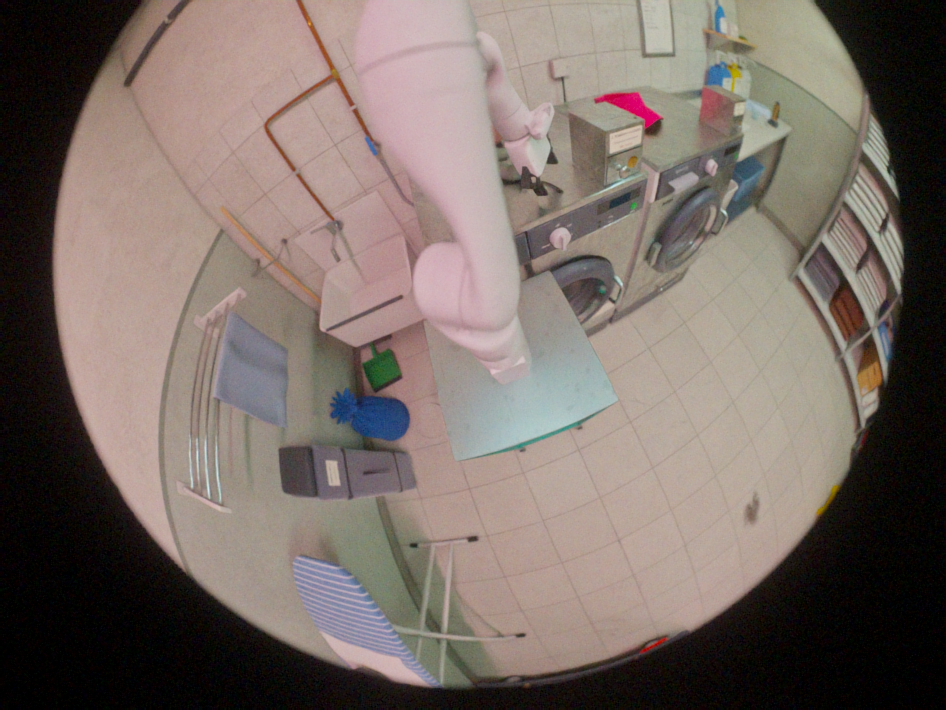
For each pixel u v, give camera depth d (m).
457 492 1.034
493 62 0.336
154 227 0.438
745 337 0.991
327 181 0.959
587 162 0.609
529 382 0.468
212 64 0.400
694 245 0.964
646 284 1.107
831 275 0.553
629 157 0.537
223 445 0.448
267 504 0.446
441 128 0.152
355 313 1.301
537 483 0.979
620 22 0.744
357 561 0.553
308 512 0.585
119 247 0.245
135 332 0.271
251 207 0.875
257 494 0.441
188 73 0.347
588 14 0.713
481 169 0.181
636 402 1.080
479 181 0.184
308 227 1.067
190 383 0.445
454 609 0.493
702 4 0.586
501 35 0.748
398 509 1.005
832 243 0.518
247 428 0.602
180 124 0.459
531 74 0.896
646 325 1.308
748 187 1.215
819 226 0.733
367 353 1.729
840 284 0.508
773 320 0.933
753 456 0.561
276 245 1.056
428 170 0.167
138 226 0.349
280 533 0.386
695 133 0.630
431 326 0.608
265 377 0.549
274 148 0.765
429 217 0.691
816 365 0.553
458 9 0.116
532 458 1.072
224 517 0.236
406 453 1.190
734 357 0.966
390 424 1.181
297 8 0.438
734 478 0.553
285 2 0.396
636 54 0.878
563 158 0.697
